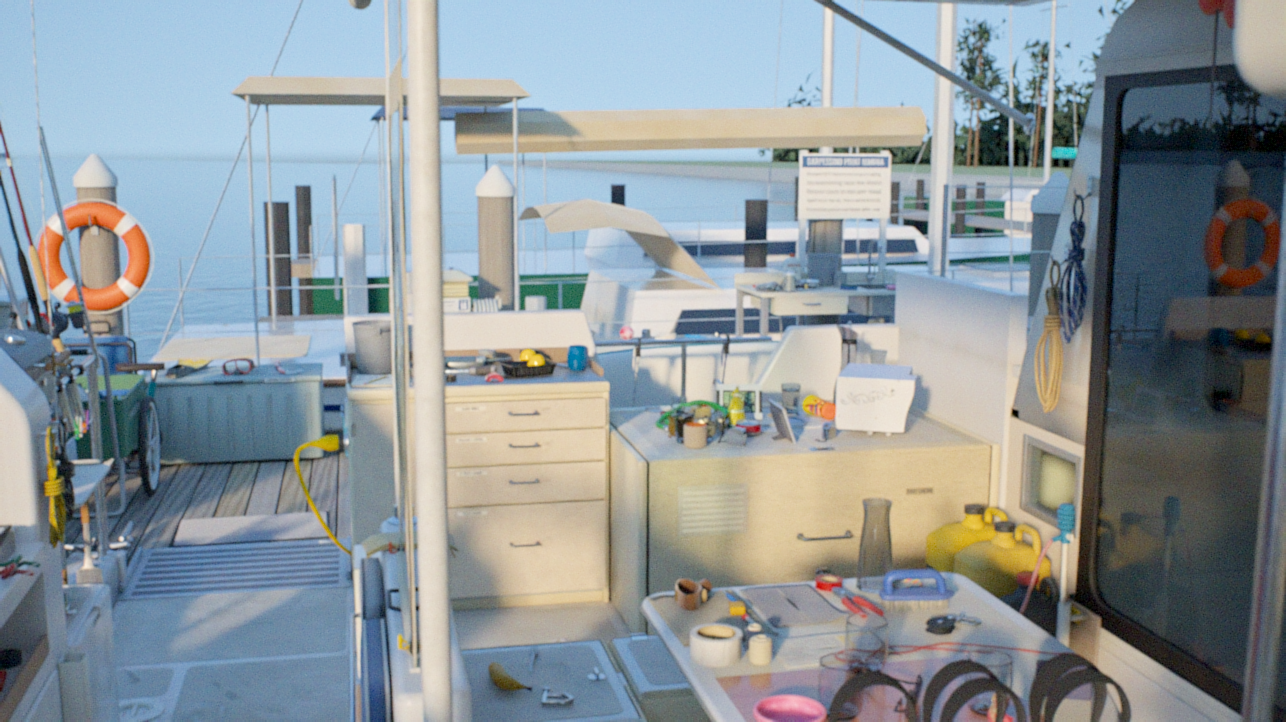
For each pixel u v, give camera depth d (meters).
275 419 7.116
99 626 3.539
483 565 4.794
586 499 4.859
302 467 7.057
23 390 2.998
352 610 4.842
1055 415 4.357
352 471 4.653
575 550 4.863
